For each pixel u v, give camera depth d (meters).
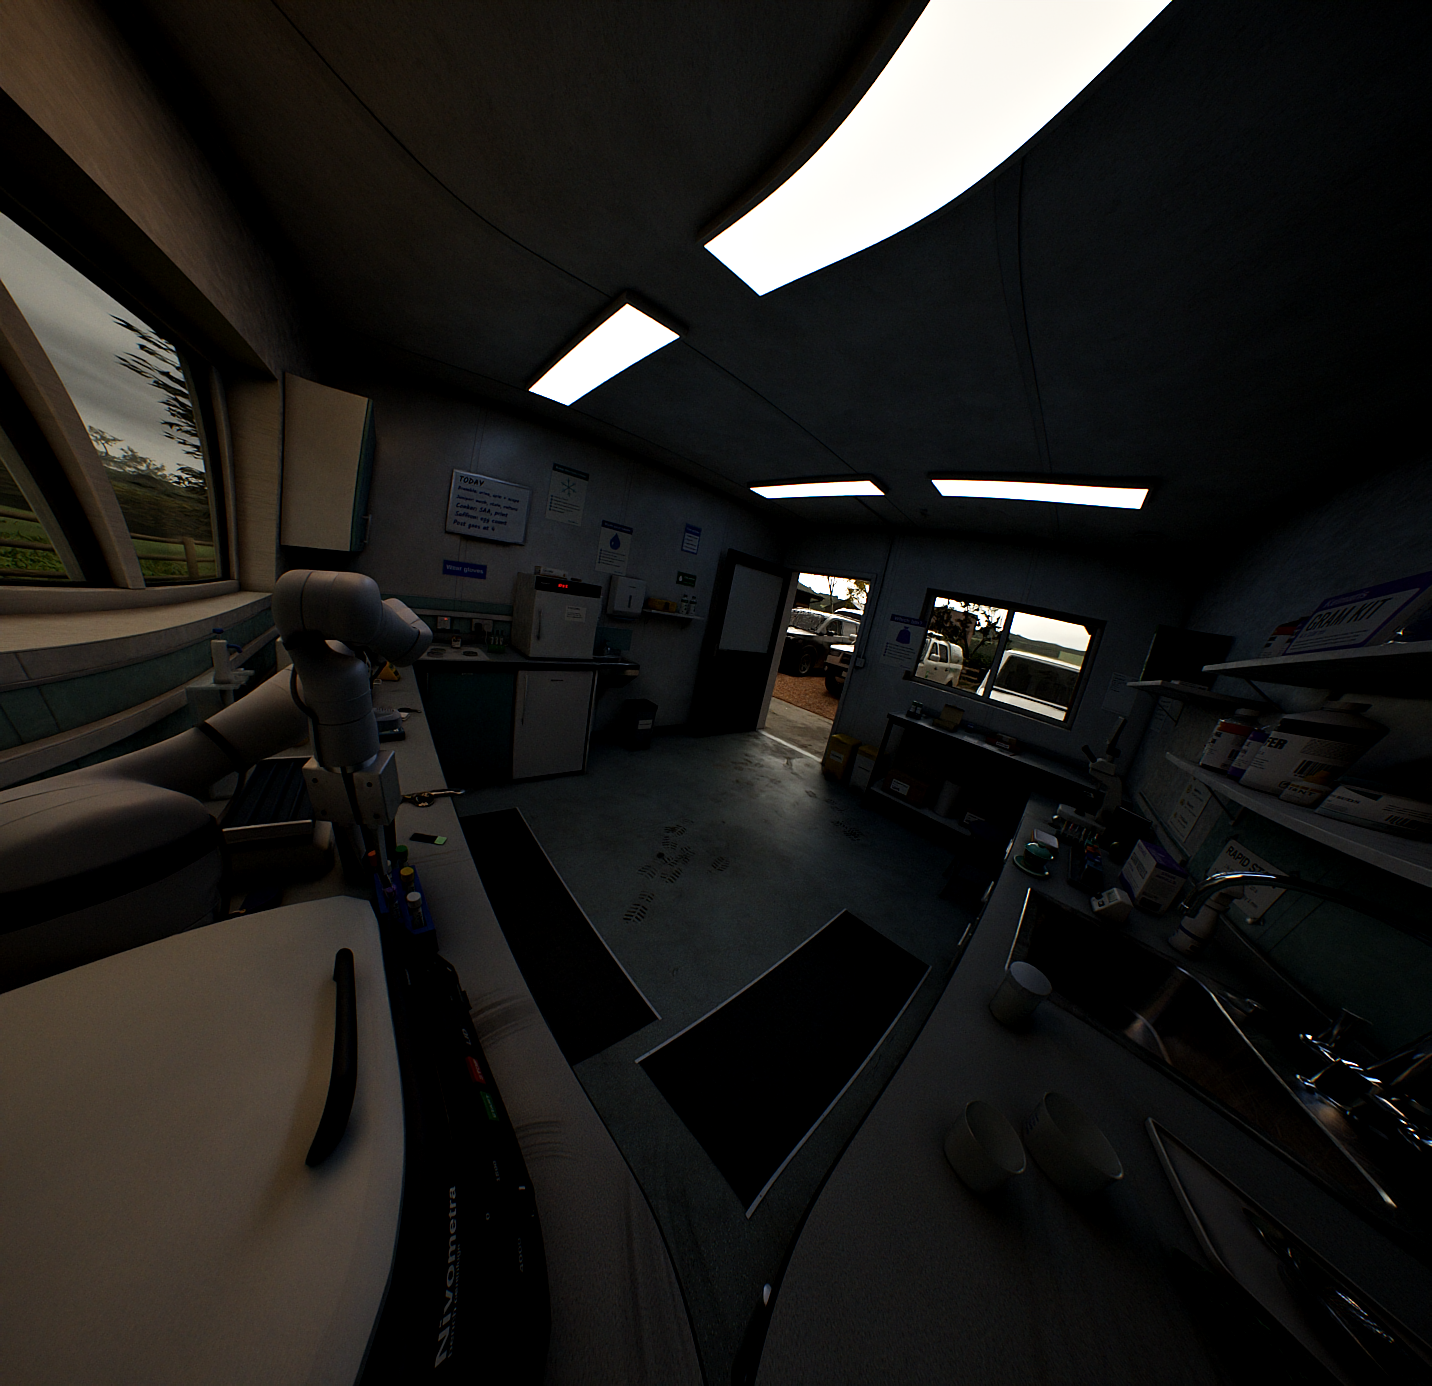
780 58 0.557
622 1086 1.024
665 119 0.641
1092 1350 0.280
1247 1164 0.413
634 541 3.350
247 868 0.493
